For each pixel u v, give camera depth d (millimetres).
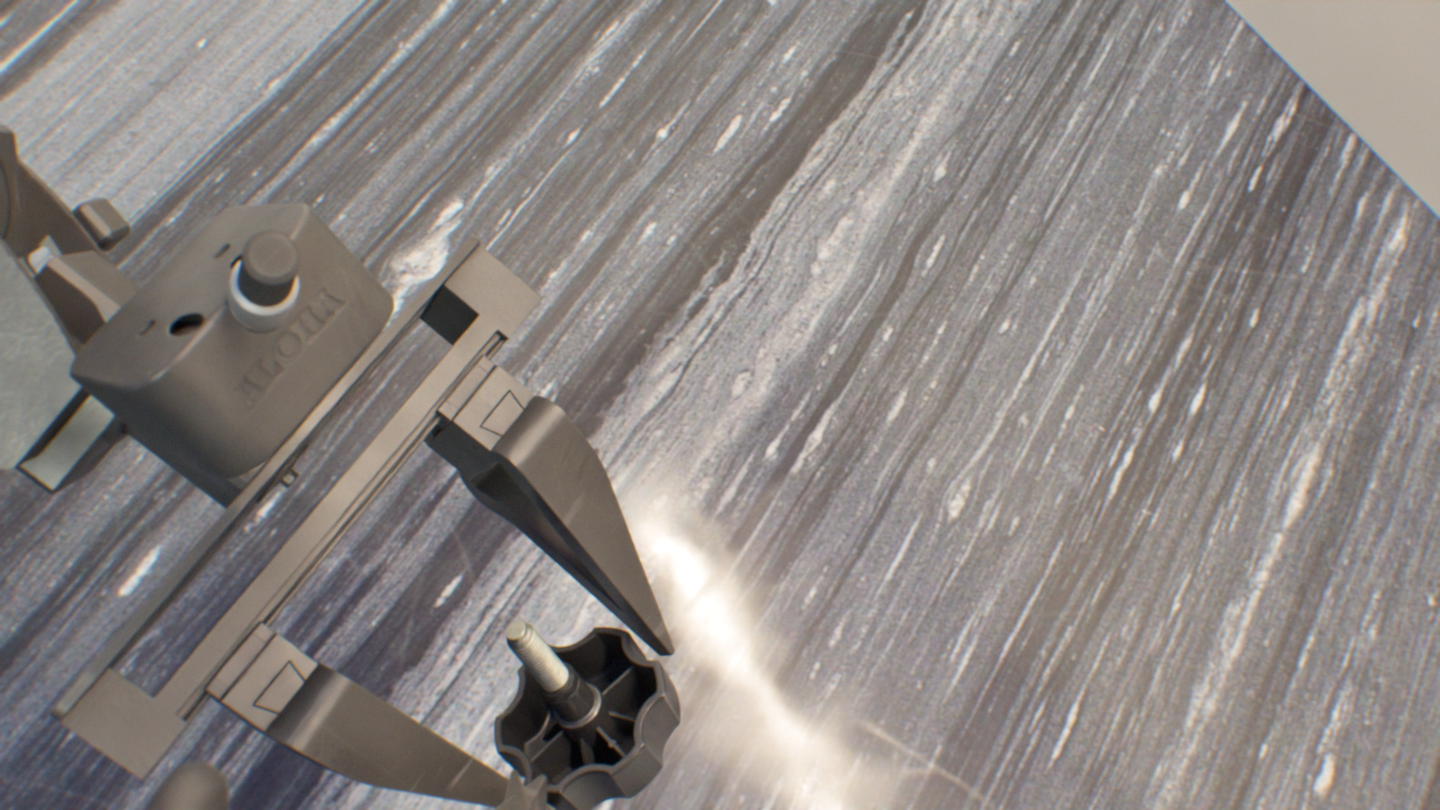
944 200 829
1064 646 699
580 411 758
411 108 855
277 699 314
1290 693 690
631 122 853
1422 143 815
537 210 821
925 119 859
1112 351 782
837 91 868
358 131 846
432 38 882
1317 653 700
